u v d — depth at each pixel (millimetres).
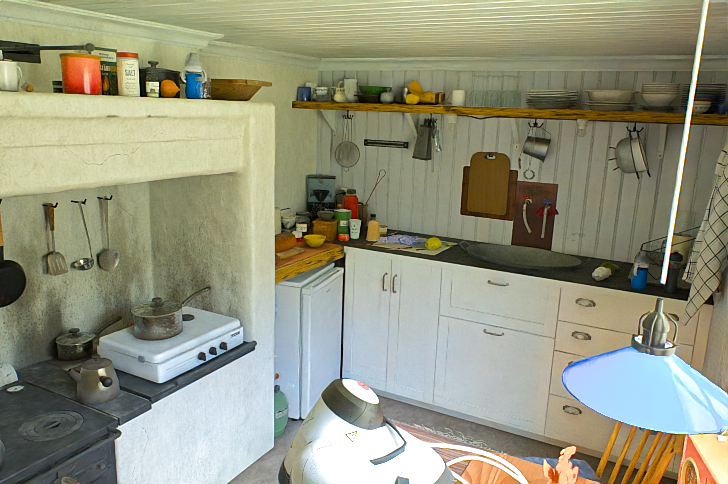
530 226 3509
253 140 2526
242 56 3308
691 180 3070
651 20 1929
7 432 1961
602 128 3228
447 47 2973
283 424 3094
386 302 3385
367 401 927
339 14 2034
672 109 3054
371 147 3922
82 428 2001
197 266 2805
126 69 1955
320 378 3293
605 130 3223
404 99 3612
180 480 2414
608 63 3136
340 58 3835
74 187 1887
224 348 2542
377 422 937
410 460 981
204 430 2508
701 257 2248
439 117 3661
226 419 2626
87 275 2639
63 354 2455
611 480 1997
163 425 2284
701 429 899
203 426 2499
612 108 2981
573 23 2050
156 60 2522
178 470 2395
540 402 3051
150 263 2945
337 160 3883
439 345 3272
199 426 2477
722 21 1903
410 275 3289
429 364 3324
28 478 1817
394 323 3385
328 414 919
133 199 2801
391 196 3917
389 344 3426
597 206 3313
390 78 3769
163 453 2304
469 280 3118
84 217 2585
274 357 2899
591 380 1007
